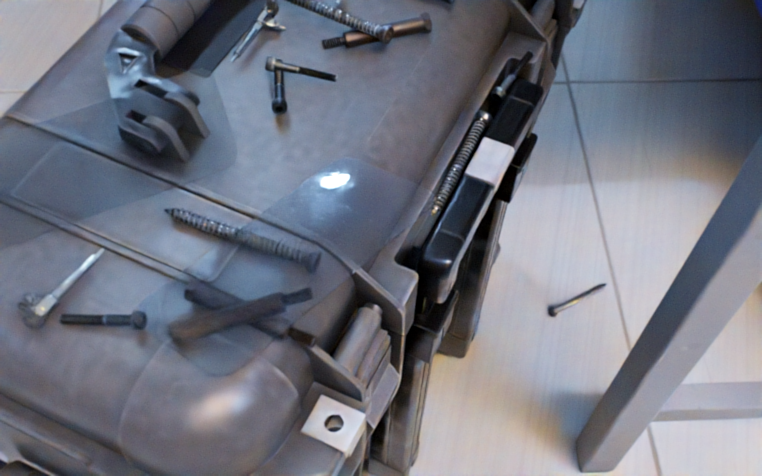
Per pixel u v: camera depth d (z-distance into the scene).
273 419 0.384
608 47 1.108
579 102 1.053
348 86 0.476
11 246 0.411
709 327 0.542
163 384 0.371
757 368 0.855
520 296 0.897
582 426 0.818
